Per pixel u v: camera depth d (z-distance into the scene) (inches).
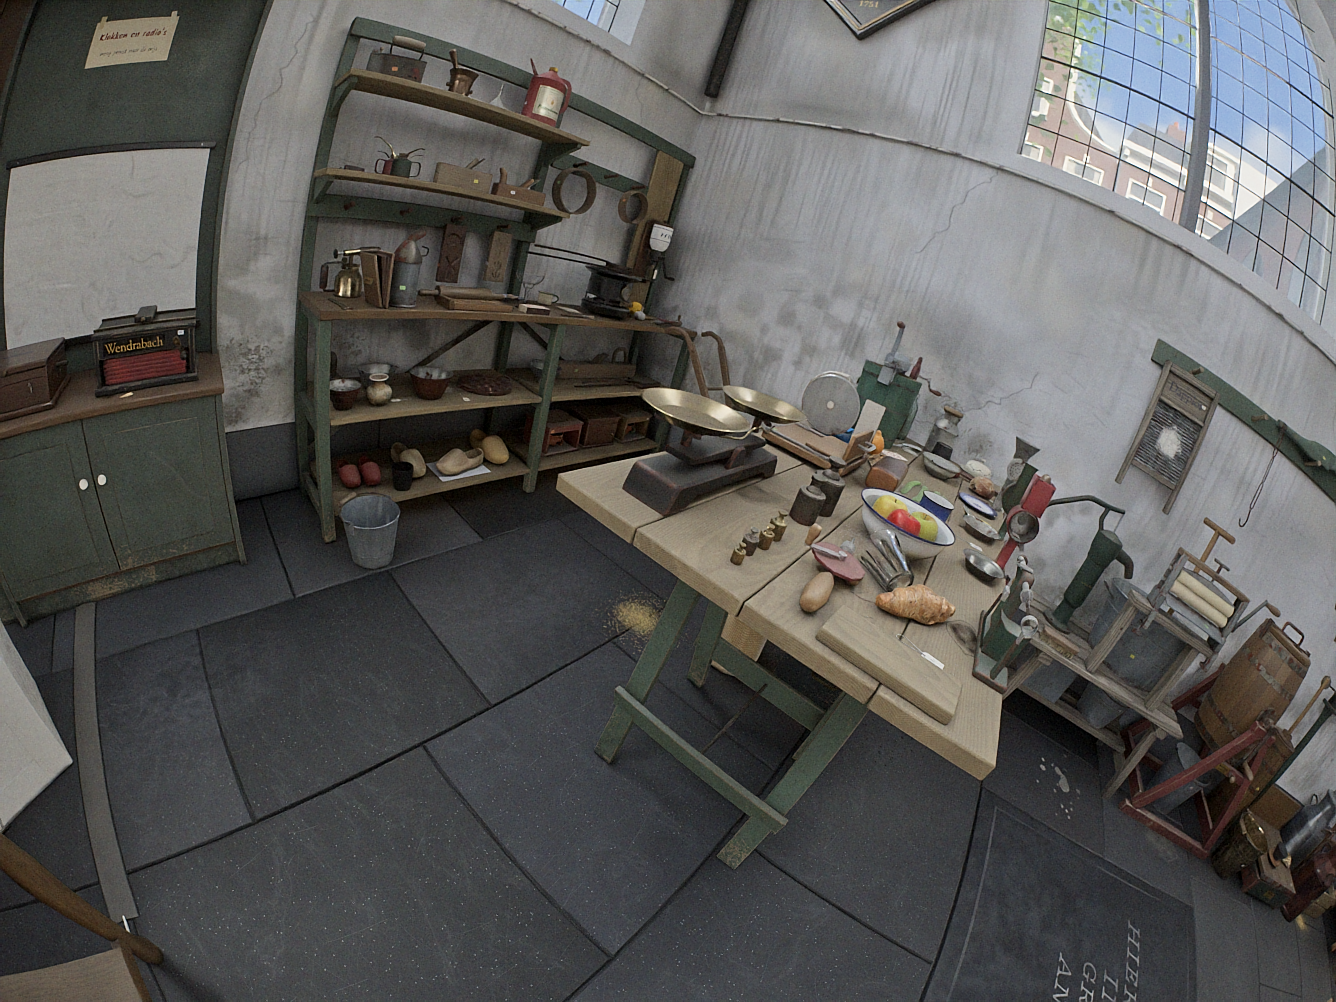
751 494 36.33
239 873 20.74
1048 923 30.31
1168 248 44.85
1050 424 65.55
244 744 30.36
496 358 85.19
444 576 60.90
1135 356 53.59
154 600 36.66
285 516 59.09
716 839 39.06
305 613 46.60
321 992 16.36
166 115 24.42
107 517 30.31
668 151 86.53
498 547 70.16
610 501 29.23
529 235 74.65
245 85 29.63
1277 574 38.54
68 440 24.00
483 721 43.95
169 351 33.19
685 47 76.61
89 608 29.65
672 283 106.50
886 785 48.44
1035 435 67.57
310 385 58.02
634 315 93.32
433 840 31.38
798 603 24.97
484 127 60.29
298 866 24.09
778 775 47.47
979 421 73.40
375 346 66.55
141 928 11.24
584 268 91.86
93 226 23.43
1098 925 28.39
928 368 77.22
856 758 51.65
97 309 28.45
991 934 30.24
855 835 41.64
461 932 25.32
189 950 12.79
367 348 65.60
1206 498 48.40
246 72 28.64
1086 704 55.29
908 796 47.26
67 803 13.74
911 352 78.50
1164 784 40.86
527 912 28.60
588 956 26.56
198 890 17.35
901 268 75.95
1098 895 32.42
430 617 53.79
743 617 24.05
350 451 71.18
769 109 82.11
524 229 73.26
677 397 32.41
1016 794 48.70
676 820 40.10
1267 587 40.14
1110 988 19.86
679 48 75.84
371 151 49.80
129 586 35.10
